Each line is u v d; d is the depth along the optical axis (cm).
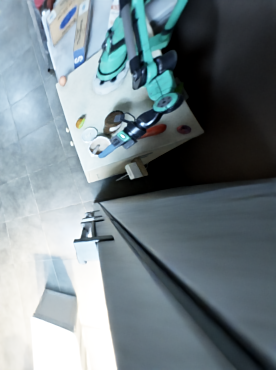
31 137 202.5
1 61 238.6
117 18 52.3
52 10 91.9
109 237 28.3
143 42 41.1
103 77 70.3
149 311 11.8
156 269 18.2
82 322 157.9
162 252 20.0
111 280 15.9
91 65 82.5
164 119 66.7
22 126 211.3
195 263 16.8
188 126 62.8
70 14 92.5
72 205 168.5
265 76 68.3
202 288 13.4
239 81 75.3
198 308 13.0
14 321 193.4
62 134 181.3
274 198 38.1
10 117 223.2
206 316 12.3
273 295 12.4
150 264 19.4
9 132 222.1
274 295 12.4
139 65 39.3
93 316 153.7
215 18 78.1
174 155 127.7
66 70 97.1
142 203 69.8
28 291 187.2
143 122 41.7
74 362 122.4
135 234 28.6
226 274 14.8
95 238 29.5
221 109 84.7
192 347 9.5
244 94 75.1
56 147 183.6
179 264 16.9
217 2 76.6
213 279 14.3
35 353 136.5
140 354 9.4
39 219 186.9
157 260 19.8
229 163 91.0
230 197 47.0
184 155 117.7
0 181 223.4
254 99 72.8
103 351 149.5
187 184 127.6
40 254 182.9
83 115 81.8
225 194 53.1
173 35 98.7
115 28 53.9
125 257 20.2
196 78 91.5
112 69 67.0
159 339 10.0
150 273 16.2
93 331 153.4
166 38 62.3
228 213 32.1
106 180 154.7
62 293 166.8
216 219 29.6
